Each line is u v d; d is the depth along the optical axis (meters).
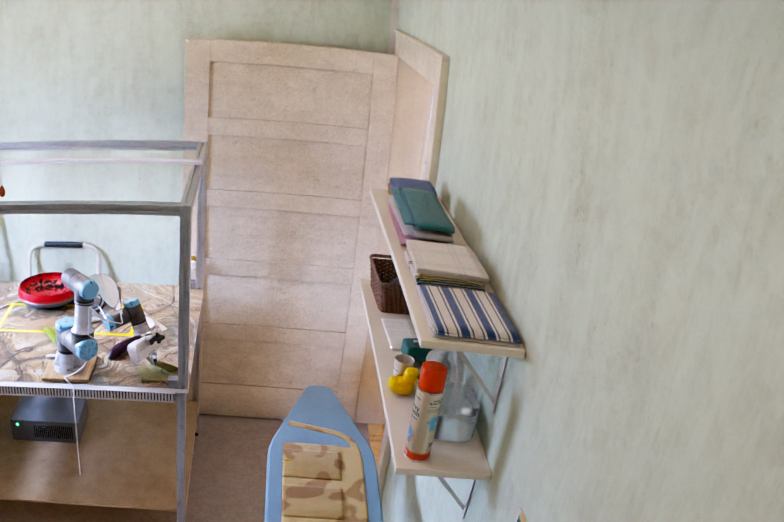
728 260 0.753
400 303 2.416
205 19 3.249
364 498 2.506
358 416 4.437
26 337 3.346
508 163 1.680
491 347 1.575
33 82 3.489
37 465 3.680
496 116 1.754
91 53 3.386
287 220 3.743
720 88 0.723
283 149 3.522
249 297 4.017
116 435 3.896
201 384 4.348
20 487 3.543
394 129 3.431
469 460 1.816
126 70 3.435
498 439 1.749
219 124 3.463
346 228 3.738
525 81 1.500
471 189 2.035
